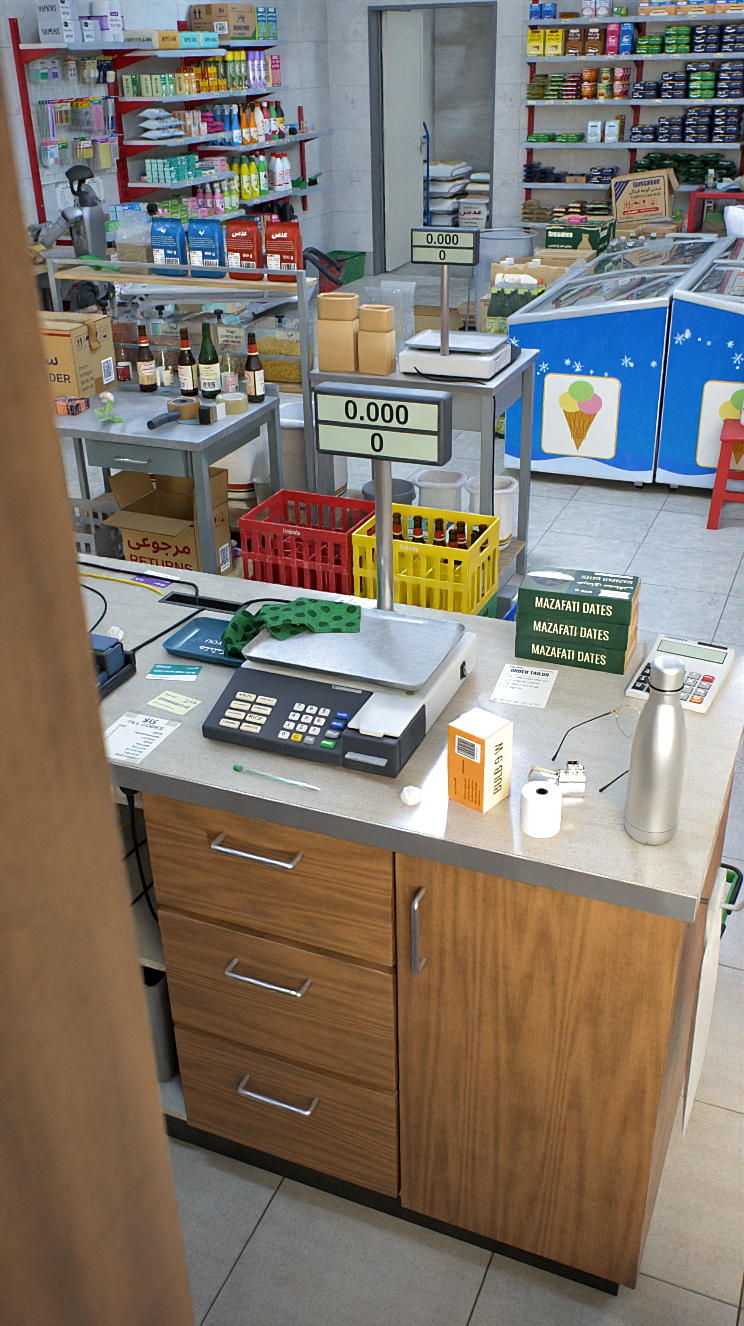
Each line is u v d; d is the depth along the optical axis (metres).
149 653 2.050
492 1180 1.852
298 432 4.377
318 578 3.726
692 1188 2.100
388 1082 1.846
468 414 3.838
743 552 4.687
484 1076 1.754
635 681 1.890
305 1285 1.953
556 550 4.747
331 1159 1.992
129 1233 0.226
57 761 0.179
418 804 1.624
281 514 4.009
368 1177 1.974
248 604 2.218
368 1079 1.862
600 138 9.056
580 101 8.925
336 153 10.166
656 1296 1.921
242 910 1.802
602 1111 1.689
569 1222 1.824
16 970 0.178
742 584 4.409
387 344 3.852
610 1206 1.771
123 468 3.721
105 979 0.203
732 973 2.579
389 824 1.583
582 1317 1.892
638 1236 1.776
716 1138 2.194
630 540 4.823
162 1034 2.141
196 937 1.873
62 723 0.178
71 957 0.191
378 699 1.740
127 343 4.314
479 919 1.619
